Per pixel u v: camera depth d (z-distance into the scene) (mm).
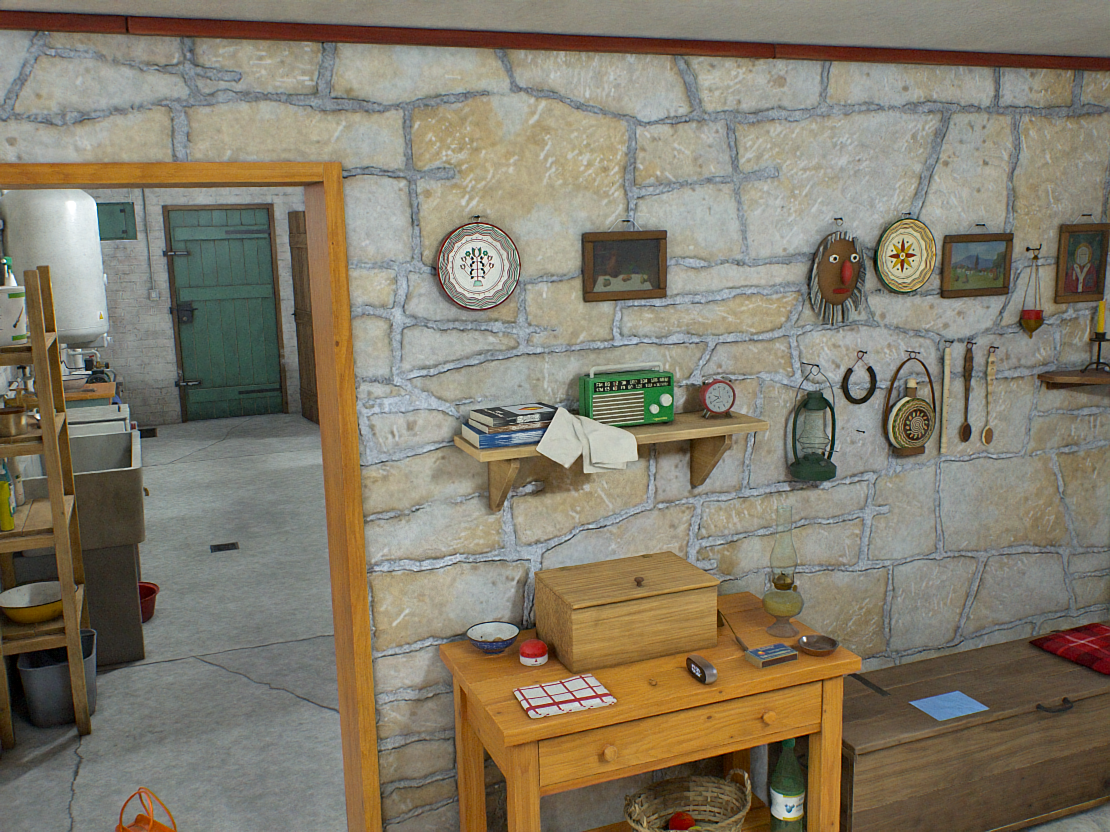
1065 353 3442
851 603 3284
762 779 3268
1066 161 3310
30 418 4083
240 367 10324
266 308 10323
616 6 2287
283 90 2420
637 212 2798
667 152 2800
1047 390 3438
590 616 2553
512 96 2620
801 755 3027
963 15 2497
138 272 9833
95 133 2291
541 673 2572
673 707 2434
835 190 3011
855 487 3216
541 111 2653
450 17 2364
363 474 2638
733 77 2835
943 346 3253
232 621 5028
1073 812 3272
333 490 2767
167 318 9993
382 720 2767
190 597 5369
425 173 2573
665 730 2477
